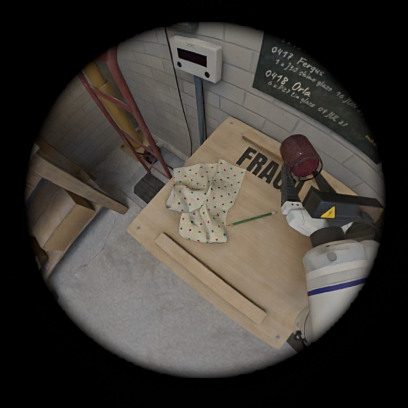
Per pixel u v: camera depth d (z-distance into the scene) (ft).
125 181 4.482
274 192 1.783
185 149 4.386
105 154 4.701
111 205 3.519
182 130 3.622
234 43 1.389
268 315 1.395
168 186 1.845
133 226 1.709
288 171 1.043
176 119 3.384
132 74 2.904
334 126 1.414
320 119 1.464
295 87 1.373
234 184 1.819
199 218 1.705
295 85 1.357
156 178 4.282
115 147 4.867
